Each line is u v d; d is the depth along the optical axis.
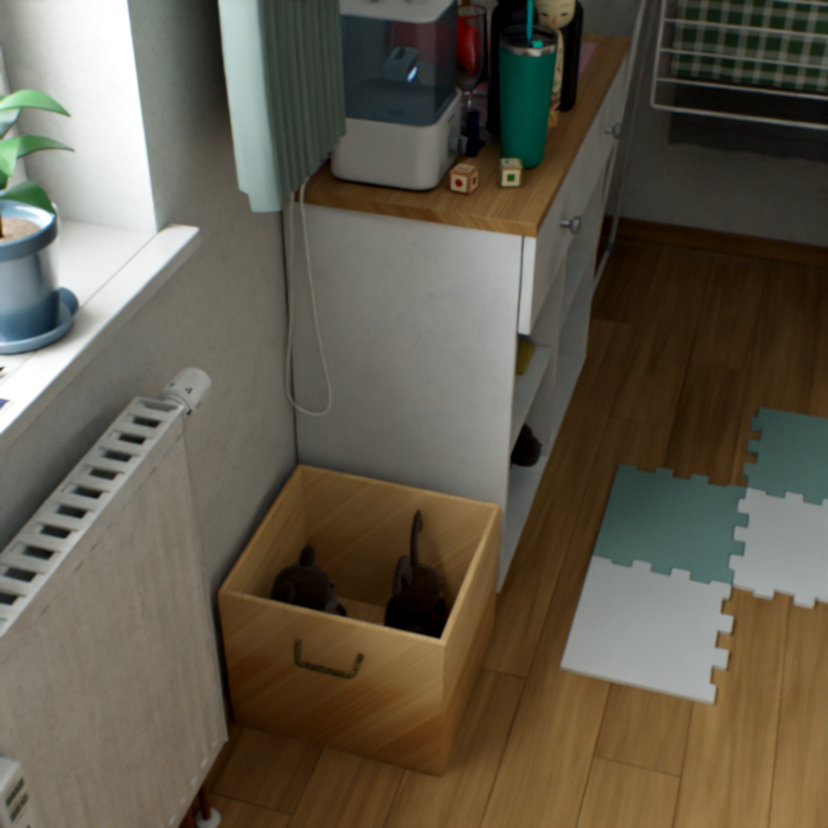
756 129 2.983
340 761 1.976
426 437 2.047
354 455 2.118
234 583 1.893
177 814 1.674
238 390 1.853
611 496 2.498
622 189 3.268
